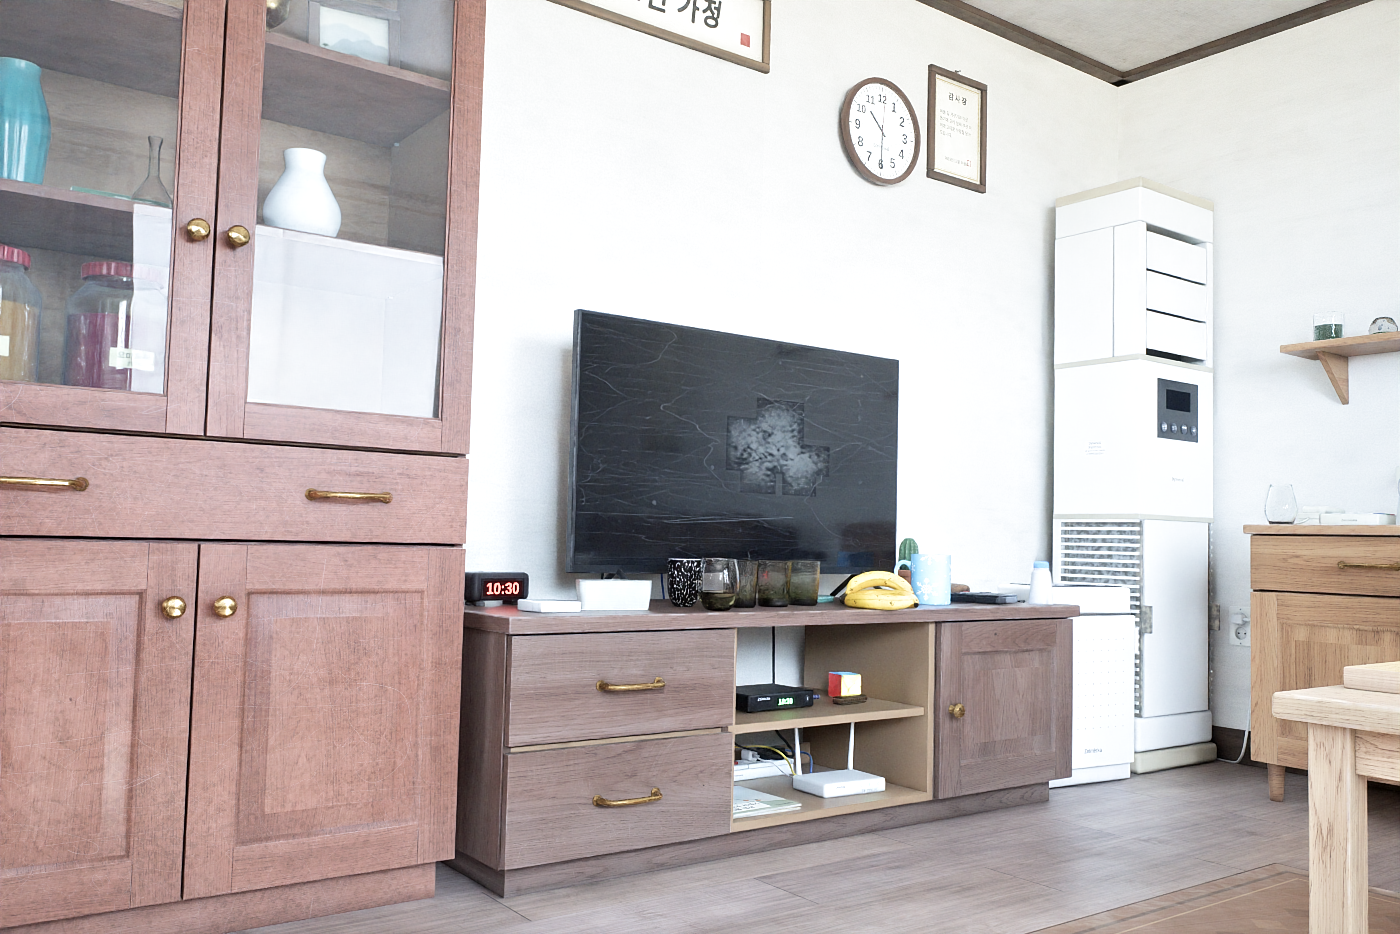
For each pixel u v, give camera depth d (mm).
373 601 1958
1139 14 3515
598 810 2106
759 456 2703
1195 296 3591
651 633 2187
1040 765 2860
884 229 3308
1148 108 3917
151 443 1754
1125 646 3236
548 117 2666
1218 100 3714
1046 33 3660
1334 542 2885
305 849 1871
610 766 2124
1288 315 3494
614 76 2777
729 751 2288
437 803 2007
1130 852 2466
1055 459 3616
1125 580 3416
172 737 1758
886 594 2670
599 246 2737
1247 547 3556
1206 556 3577
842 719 2514
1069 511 3564
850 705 2665
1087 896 2145
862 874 2250
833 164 3197
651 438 2524
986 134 3564
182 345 1785
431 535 2016
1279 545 2995
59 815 1667
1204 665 3551
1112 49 3765
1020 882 2224
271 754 1845
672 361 2564
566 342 2675
